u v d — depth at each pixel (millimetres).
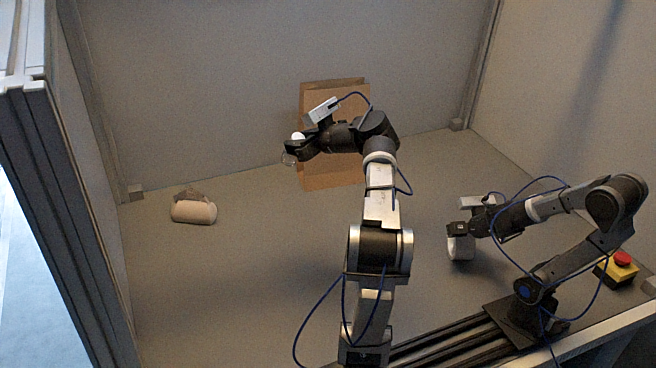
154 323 1101
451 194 1528
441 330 1102
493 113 1725
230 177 1542
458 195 1525
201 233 1336
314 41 1412
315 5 1350
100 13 1141
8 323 1978
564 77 1419
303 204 1454
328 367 1006
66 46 1084
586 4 1306
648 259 1304
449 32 1598
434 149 1729
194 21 1239
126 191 1395
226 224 1369
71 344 1915
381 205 725
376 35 1488
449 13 1554
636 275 1292
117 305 505
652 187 1249
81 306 486
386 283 705
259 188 1505
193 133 1421
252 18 1297
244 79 1389
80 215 427
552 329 1109
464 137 1803
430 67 1650
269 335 1090
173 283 1194
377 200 735
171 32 1232
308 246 1316
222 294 1174
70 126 803
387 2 1438
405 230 702
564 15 1375
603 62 1297
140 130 1348
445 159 1682
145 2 1167
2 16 459
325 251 1304
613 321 1173
